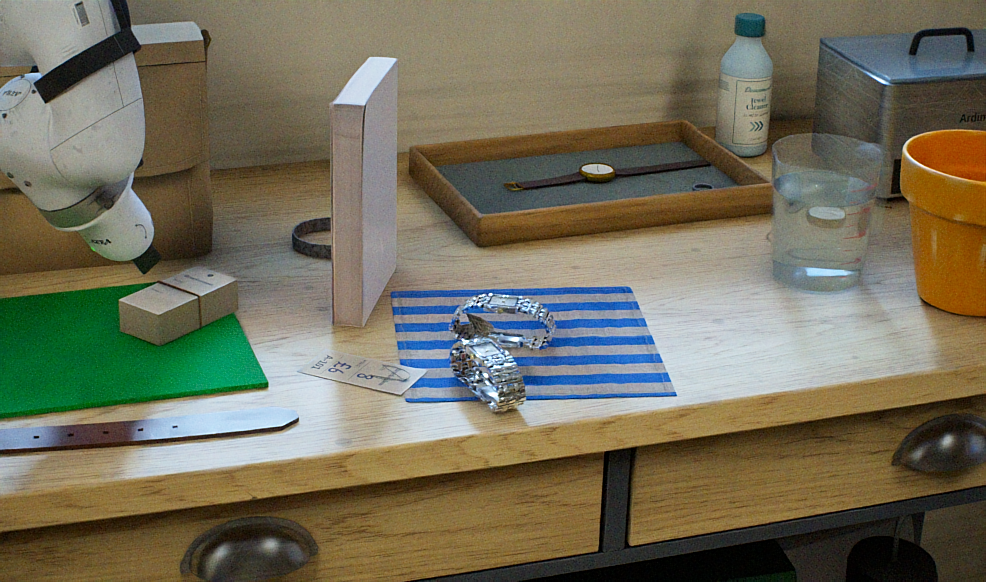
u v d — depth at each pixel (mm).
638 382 1444
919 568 1772
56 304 1540
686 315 1563
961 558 2399
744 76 1890
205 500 1312
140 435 1339
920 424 1538
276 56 1840
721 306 1582
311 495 1378
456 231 1721
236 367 1442
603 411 1401
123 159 1325
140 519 1340
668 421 1412
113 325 1506
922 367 1482
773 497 1517
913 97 1767
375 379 1437
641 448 1456
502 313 1556
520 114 1949
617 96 1977
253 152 1872
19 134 1324
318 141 1890
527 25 1913
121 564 1349
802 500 1528
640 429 1406
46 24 1271
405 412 1391
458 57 1902
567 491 1449
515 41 1916
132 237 1410
